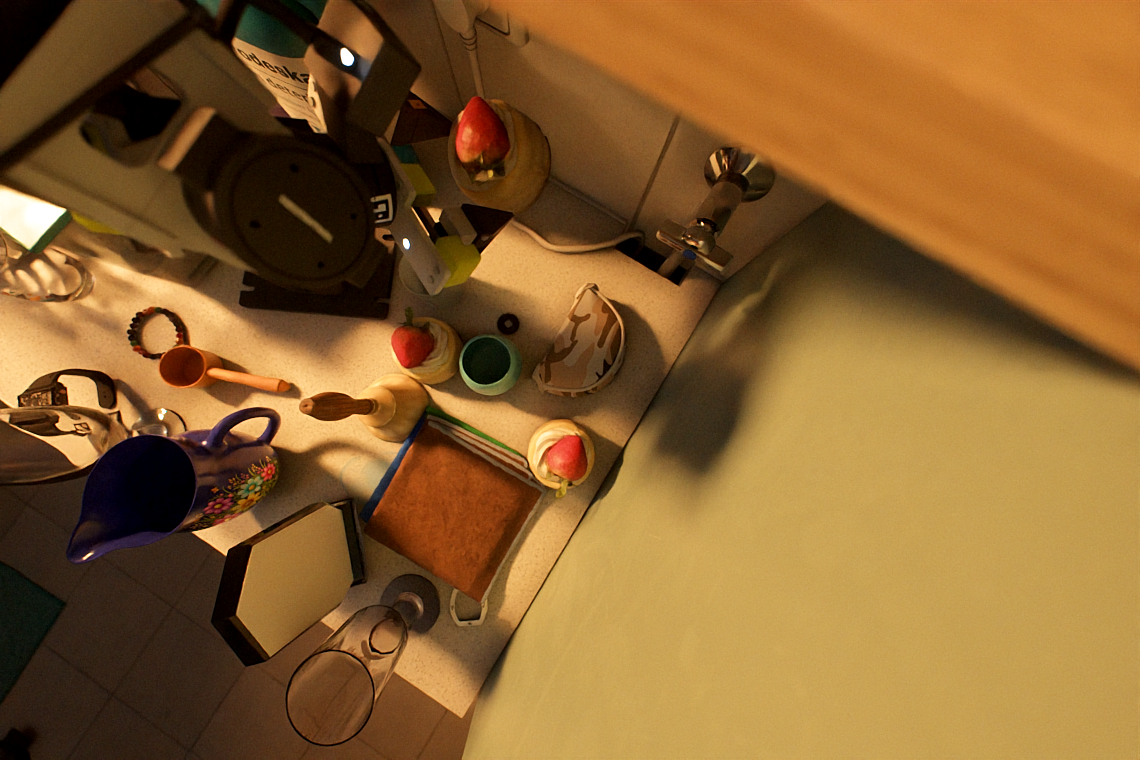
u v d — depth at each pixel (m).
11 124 0.111
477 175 0.272
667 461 0.281
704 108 0.064
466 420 0.436
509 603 0.414
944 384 0.109
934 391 0.111
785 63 0.052
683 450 0.264
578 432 0.393
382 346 0.445
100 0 0.114
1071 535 0.068
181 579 1.269
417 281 0.454
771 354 0.223
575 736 0.182
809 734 0.089
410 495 0.409
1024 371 0.091
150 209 0.140
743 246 0.386
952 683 0.072
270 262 0.139
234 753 1.210
